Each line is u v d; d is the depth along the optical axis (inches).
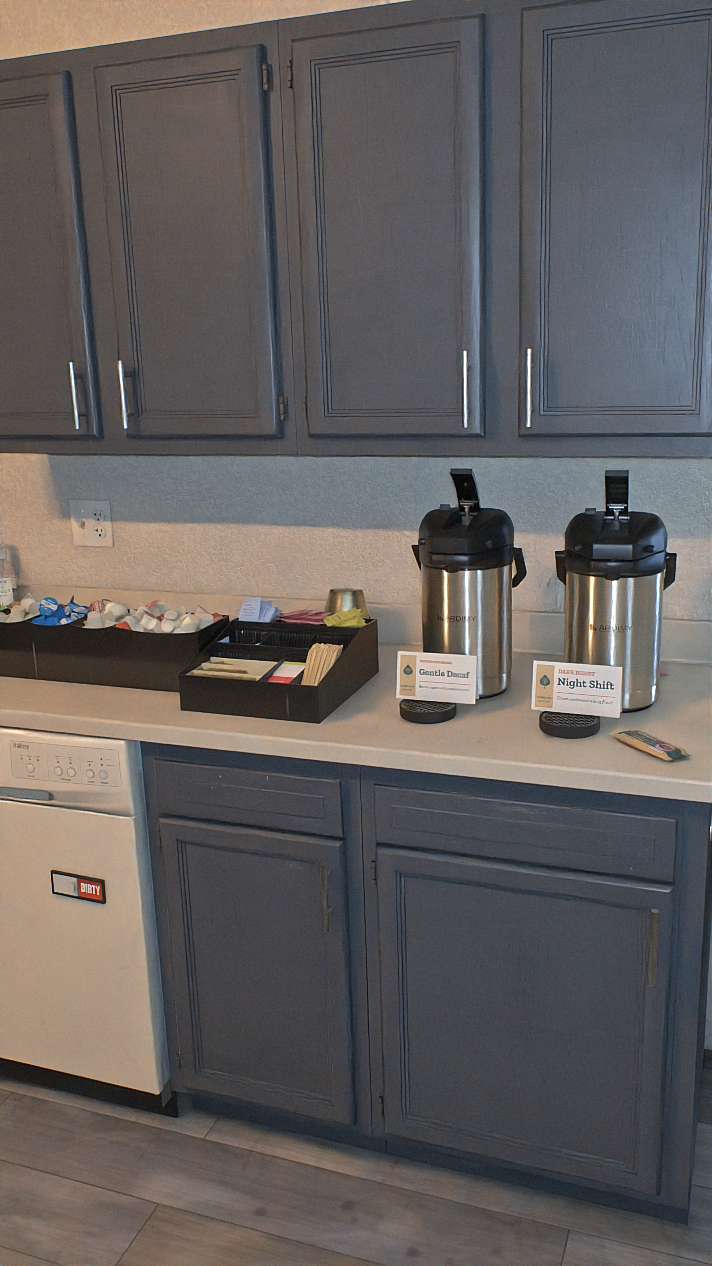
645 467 85.75
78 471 104.00
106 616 87.64
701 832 66.84
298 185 76.67
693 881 67.82
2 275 87.16
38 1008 88.47
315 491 96.03
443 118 72.49
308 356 79.58
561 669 74.42
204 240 80.49
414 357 77.26
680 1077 71.55
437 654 77.48
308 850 76.19
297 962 79.44
